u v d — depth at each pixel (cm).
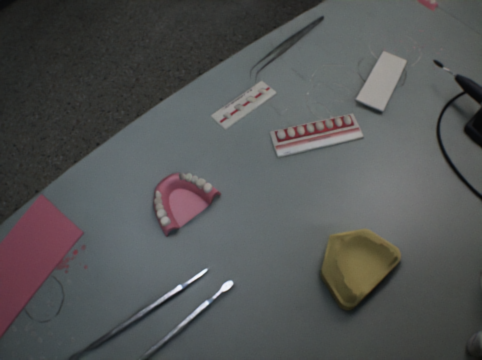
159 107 50.5
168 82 163.5
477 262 36.6
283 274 38.6
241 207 42.6
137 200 44.2
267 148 45.8
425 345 33.4
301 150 44.9
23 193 144.0
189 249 40.8
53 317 38.2
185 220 42.2
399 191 41.6
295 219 41.3
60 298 39.2
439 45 52.1
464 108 46.2
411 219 39.9
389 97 46.8
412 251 38.2
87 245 42.0
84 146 151.7
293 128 46.2
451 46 51.9
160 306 38.1
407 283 36.7
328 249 37.8
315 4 181.4
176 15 186.5
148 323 37.3
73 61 178.8
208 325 36.8
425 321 34.6
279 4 183.3
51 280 40.3
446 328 33.9
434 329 34.1
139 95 161.7
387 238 39.2
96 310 38.3
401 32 53.9
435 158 43.1
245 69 52.3
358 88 49.1
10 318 38.0
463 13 55.8
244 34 173.9
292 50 53.4
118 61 174.1
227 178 44.4
